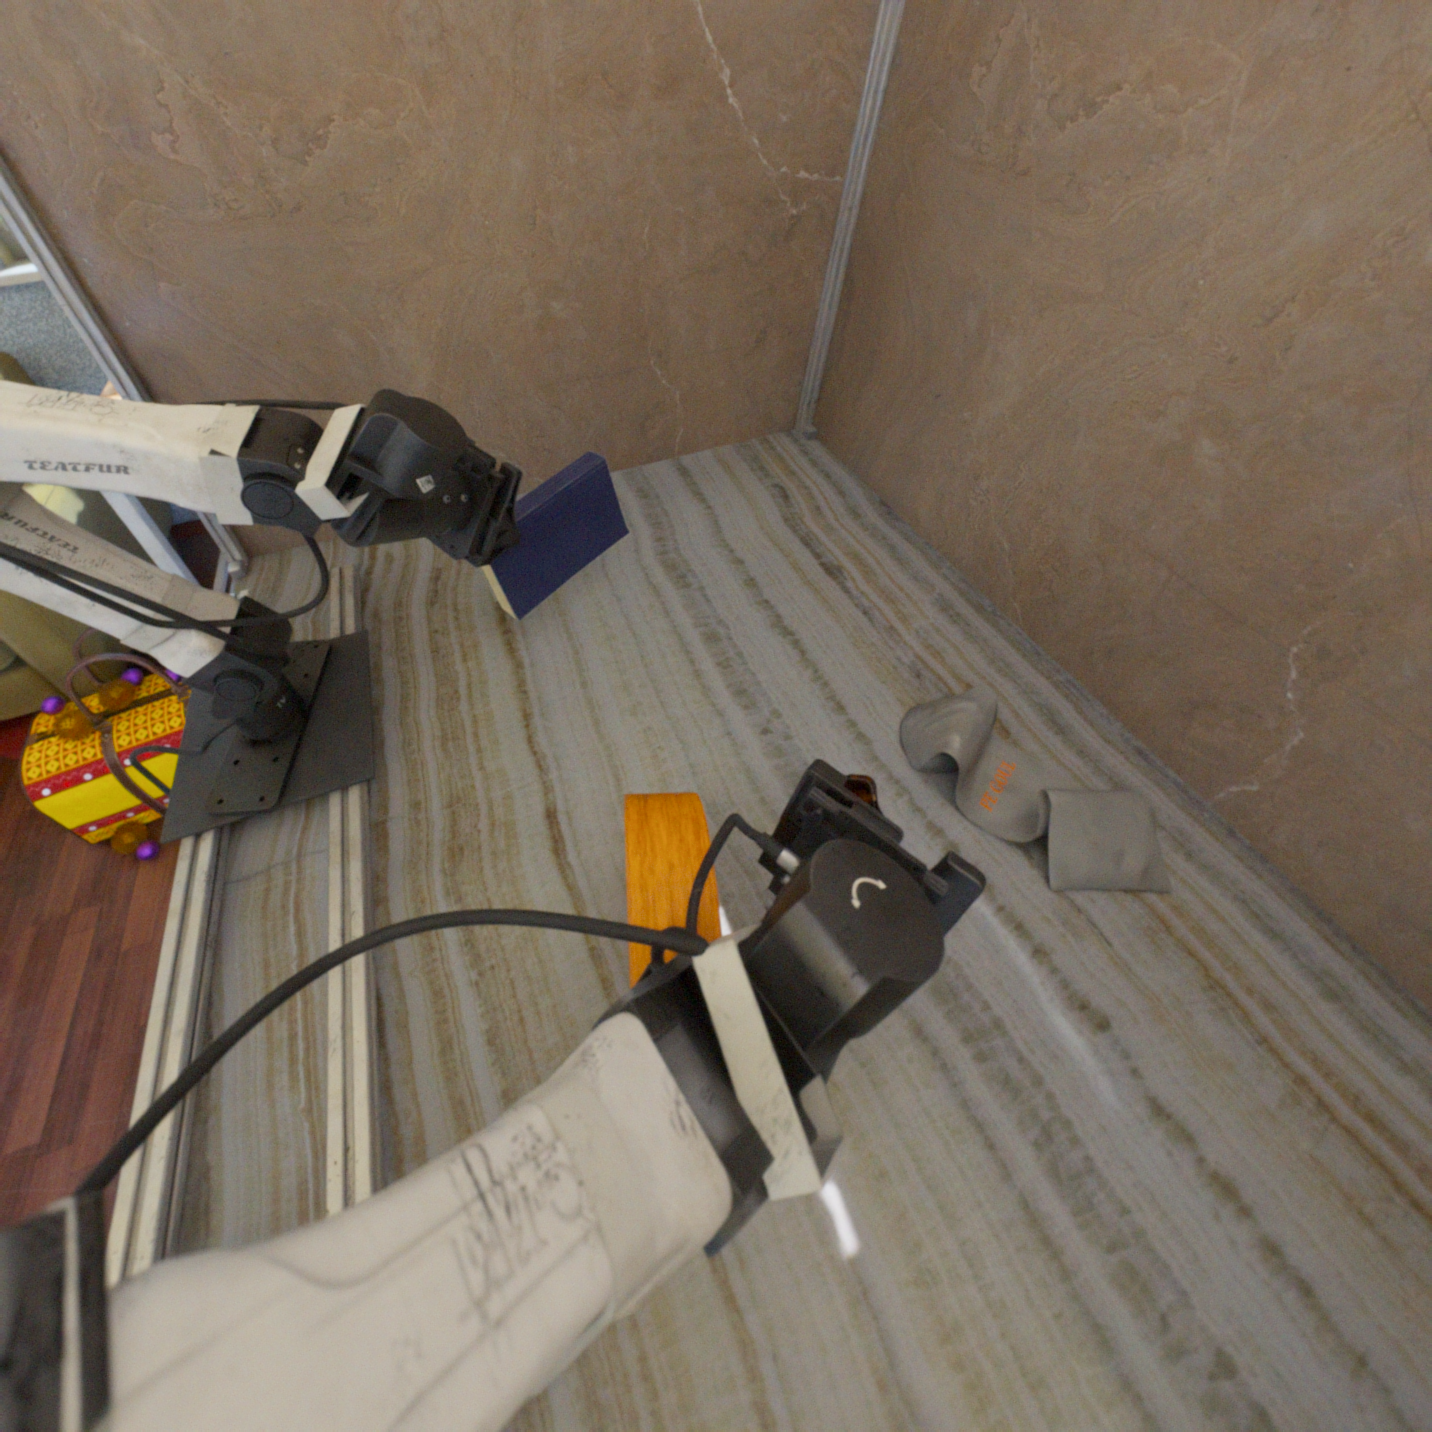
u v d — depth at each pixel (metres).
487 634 0.770
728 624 0.761
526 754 0.648
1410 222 0.377
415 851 0.582
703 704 0.681
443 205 0.682
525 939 0.524
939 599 0.773
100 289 0.635
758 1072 0.238
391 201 0.664
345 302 0.715
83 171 0.573
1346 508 0.436
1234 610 0.517
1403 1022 0.455
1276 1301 0.366
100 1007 1.236
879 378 0.861
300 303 0.701
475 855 0.576
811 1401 0.349
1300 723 0.492
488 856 0.575
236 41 0.549
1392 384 0.400
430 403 0.456
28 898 1.395
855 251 0.845
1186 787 0.587
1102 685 0.649
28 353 1.783
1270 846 0.534
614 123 0.682
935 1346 0.360
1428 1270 0.371
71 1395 0.095
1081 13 0.518
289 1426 0.108
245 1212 0.415
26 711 1.586
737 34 0.663
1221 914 0.510
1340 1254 0.377
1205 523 0.522
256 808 0.573
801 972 0.236
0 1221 1.024
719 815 0.591
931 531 0.836
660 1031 0.242
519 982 0.502
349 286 0.706
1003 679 0.684
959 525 0.785
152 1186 0.405
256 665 0.540
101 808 1.398
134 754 0.626
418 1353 0.126
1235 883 0.526
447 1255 0.142
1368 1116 0.420
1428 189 0.367
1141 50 0.484
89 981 1.270
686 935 0.271
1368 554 0.431
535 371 0.846
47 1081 1.155
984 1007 0.474
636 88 0.667
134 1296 0.110
